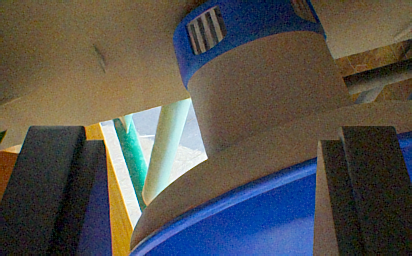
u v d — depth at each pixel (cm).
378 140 9.7
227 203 29.3
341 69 88.9
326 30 42.1
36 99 39.0
